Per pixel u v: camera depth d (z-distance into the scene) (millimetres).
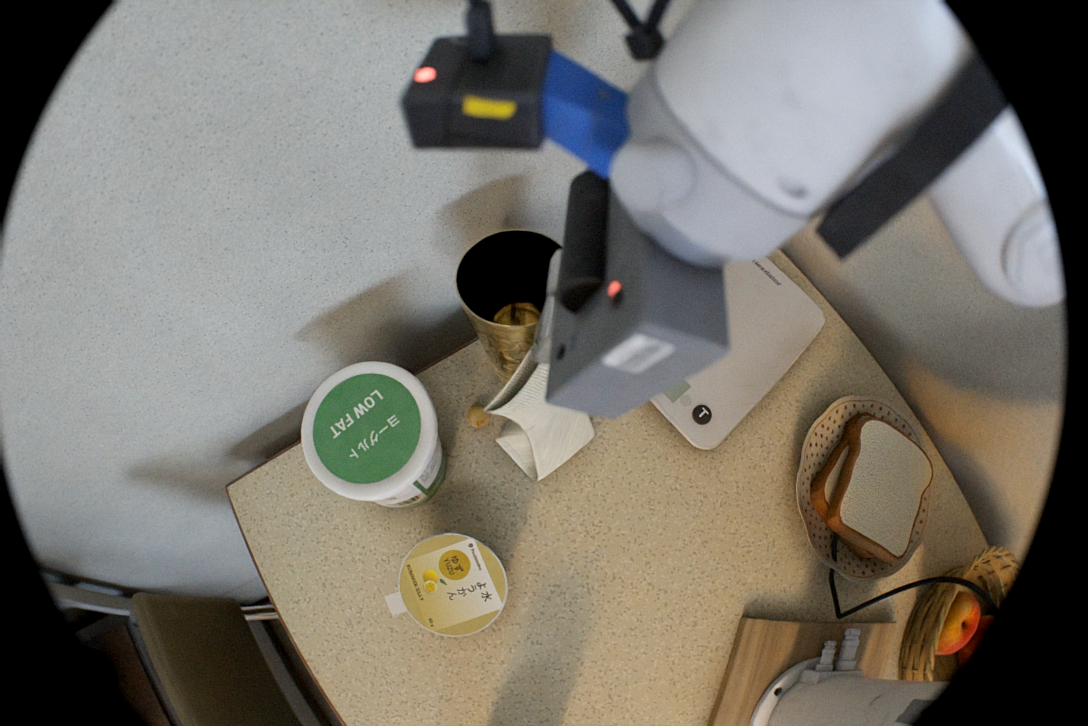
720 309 162
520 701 343
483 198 416
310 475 441
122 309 258
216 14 165
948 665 289
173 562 567
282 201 295
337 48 232
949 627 270
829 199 122
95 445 314
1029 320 277
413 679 351
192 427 398
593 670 355
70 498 323
